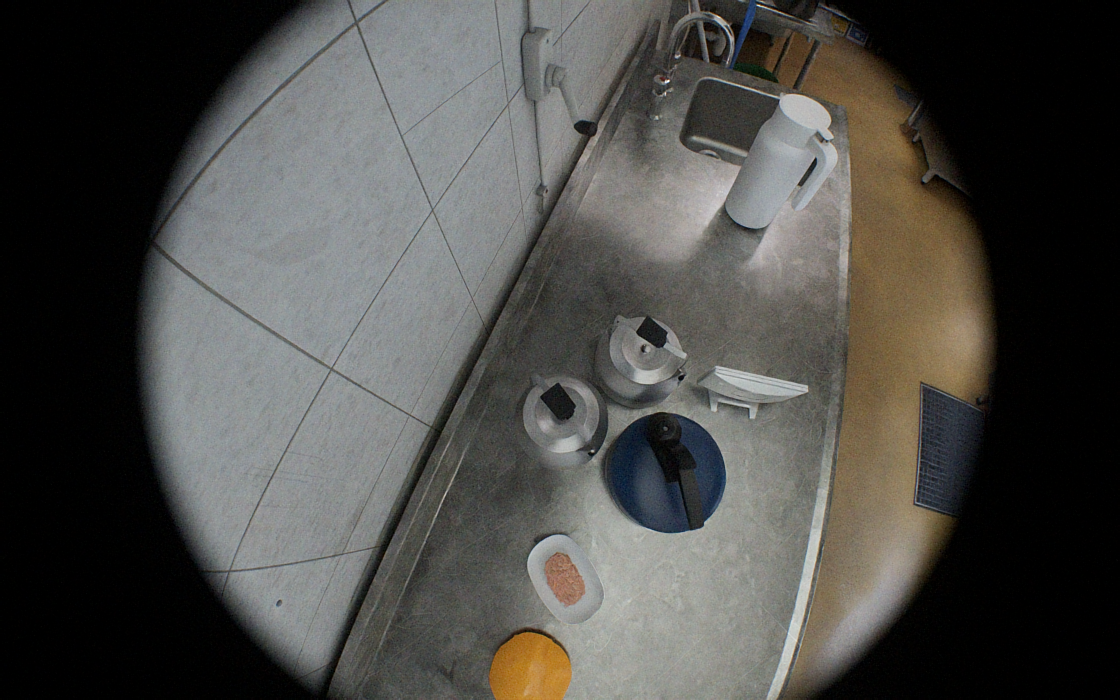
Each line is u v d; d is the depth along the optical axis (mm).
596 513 648
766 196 784
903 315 1818
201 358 209
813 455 684
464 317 590
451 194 435
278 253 244
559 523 641
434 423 615
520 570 612
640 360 663
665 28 1486
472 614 583
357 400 393
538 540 630
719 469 601
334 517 412
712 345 772
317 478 363
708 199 926
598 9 661
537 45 444
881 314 1819
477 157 461
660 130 1025
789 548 621
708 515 578
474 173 468
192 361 203
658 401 693
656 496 580
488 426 706
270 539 314
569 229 885
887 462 1527
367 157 292
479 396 665
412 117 324
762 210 822
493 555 620
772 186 757
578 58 663
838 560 1378
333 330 325
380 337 398
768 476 670
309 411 325
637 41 1072
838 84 2637
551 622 580
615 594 597
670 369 648
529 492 661
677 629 575
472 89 395
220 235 198
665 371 645
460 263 517
